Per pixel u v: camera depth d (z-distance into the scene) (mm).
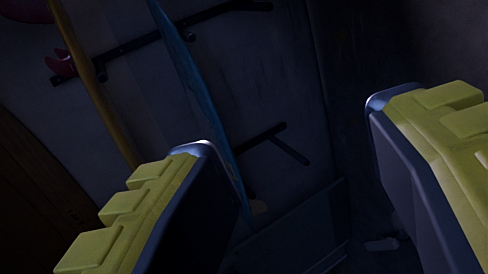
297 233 2796
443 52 1355
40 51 1423
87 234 51
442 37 1320
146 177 64
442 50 1354
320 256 3185
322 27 2068
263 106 2253
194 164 66
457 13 1199
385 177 59
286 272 2984
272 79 2201
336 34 1977
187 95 1721
